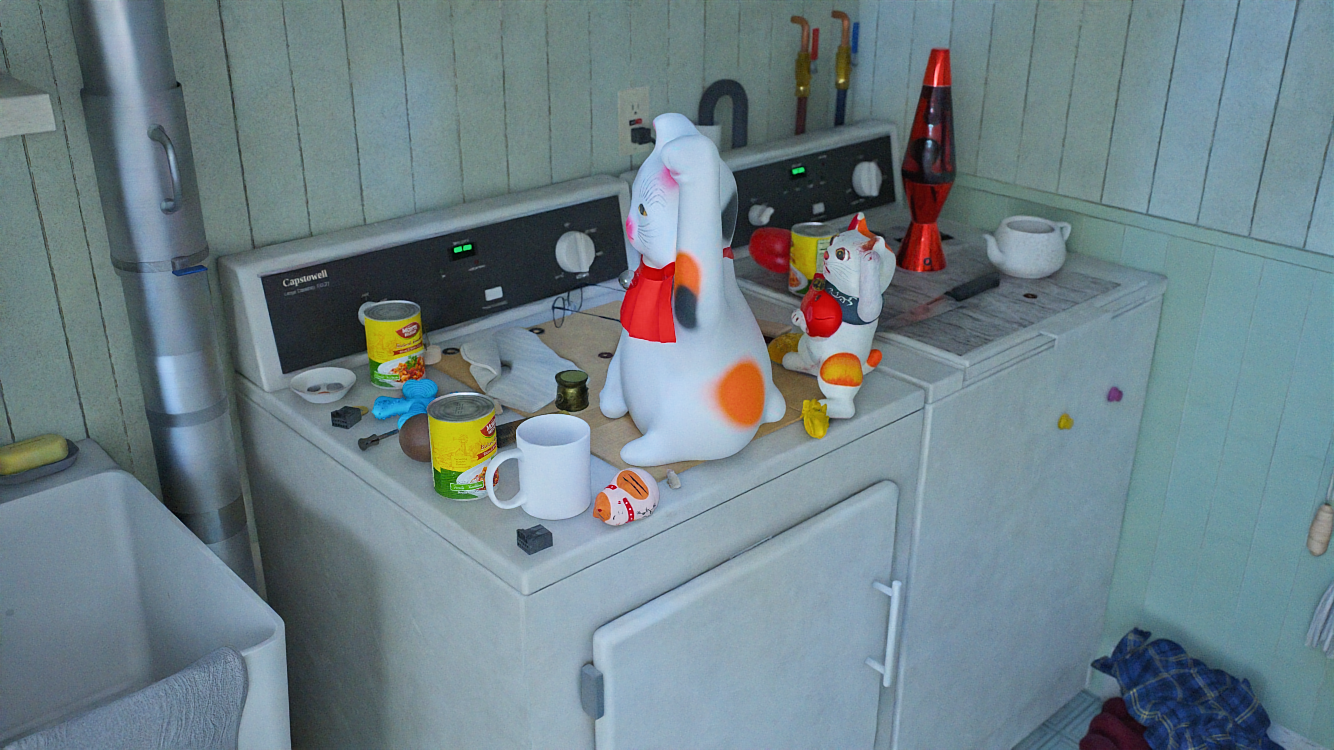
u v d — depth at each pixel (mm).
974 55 2272
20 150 1466
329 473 1534
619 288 2016
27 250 1507
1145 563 2297
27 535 1493
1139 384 2142
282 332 1630
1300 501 2040
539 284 1904
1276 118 1901
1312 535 1986
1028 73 2200
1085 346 1949
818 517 1541
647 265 1417
